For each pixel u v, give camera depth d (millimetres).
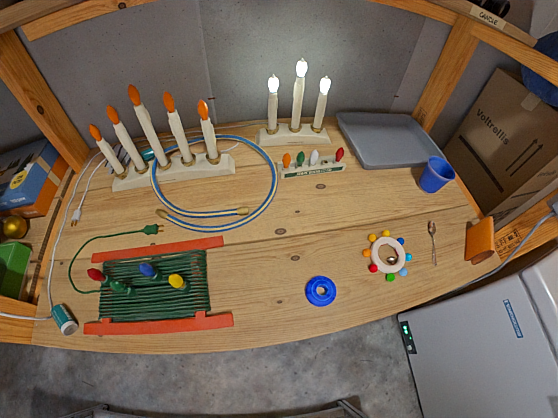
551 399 253
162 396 800
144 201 473
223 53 463
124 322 305
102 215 445
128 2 280
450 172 468
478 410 451
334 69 544
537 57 232
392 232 451
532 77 379
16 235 359
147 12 333
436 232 454
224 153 565
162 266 382
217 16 382
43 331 281
